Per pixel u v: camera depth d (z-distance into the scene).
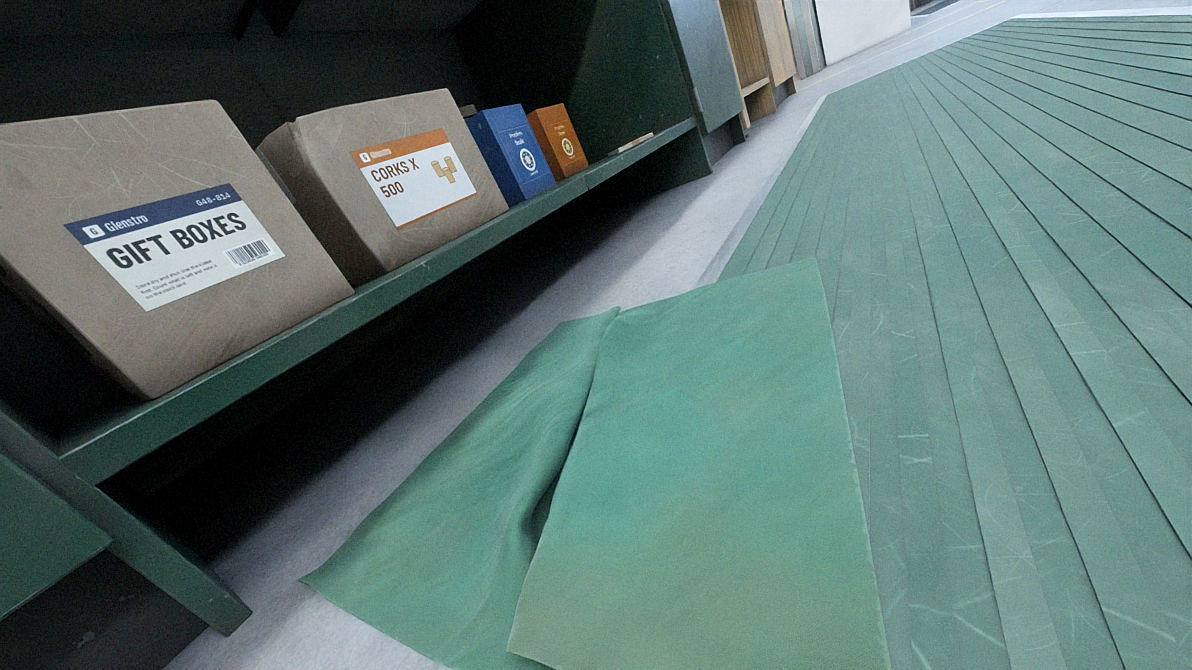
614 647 0.171
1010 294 0.258
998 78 0.741
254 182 0.383
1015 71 0.733
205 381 0.296
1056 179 0.353
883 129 0.765
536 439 0.330
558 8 1.125
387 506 0.351
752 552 0.180
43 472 0.238
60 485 0.242
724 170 1.137
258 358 0.322
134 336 0.313
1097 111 0.438
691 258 0.593
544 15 1.152
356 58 1.081
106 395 0.689
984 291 0.269
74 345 0.361
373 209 0.532
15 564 0.217
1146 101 0.410
